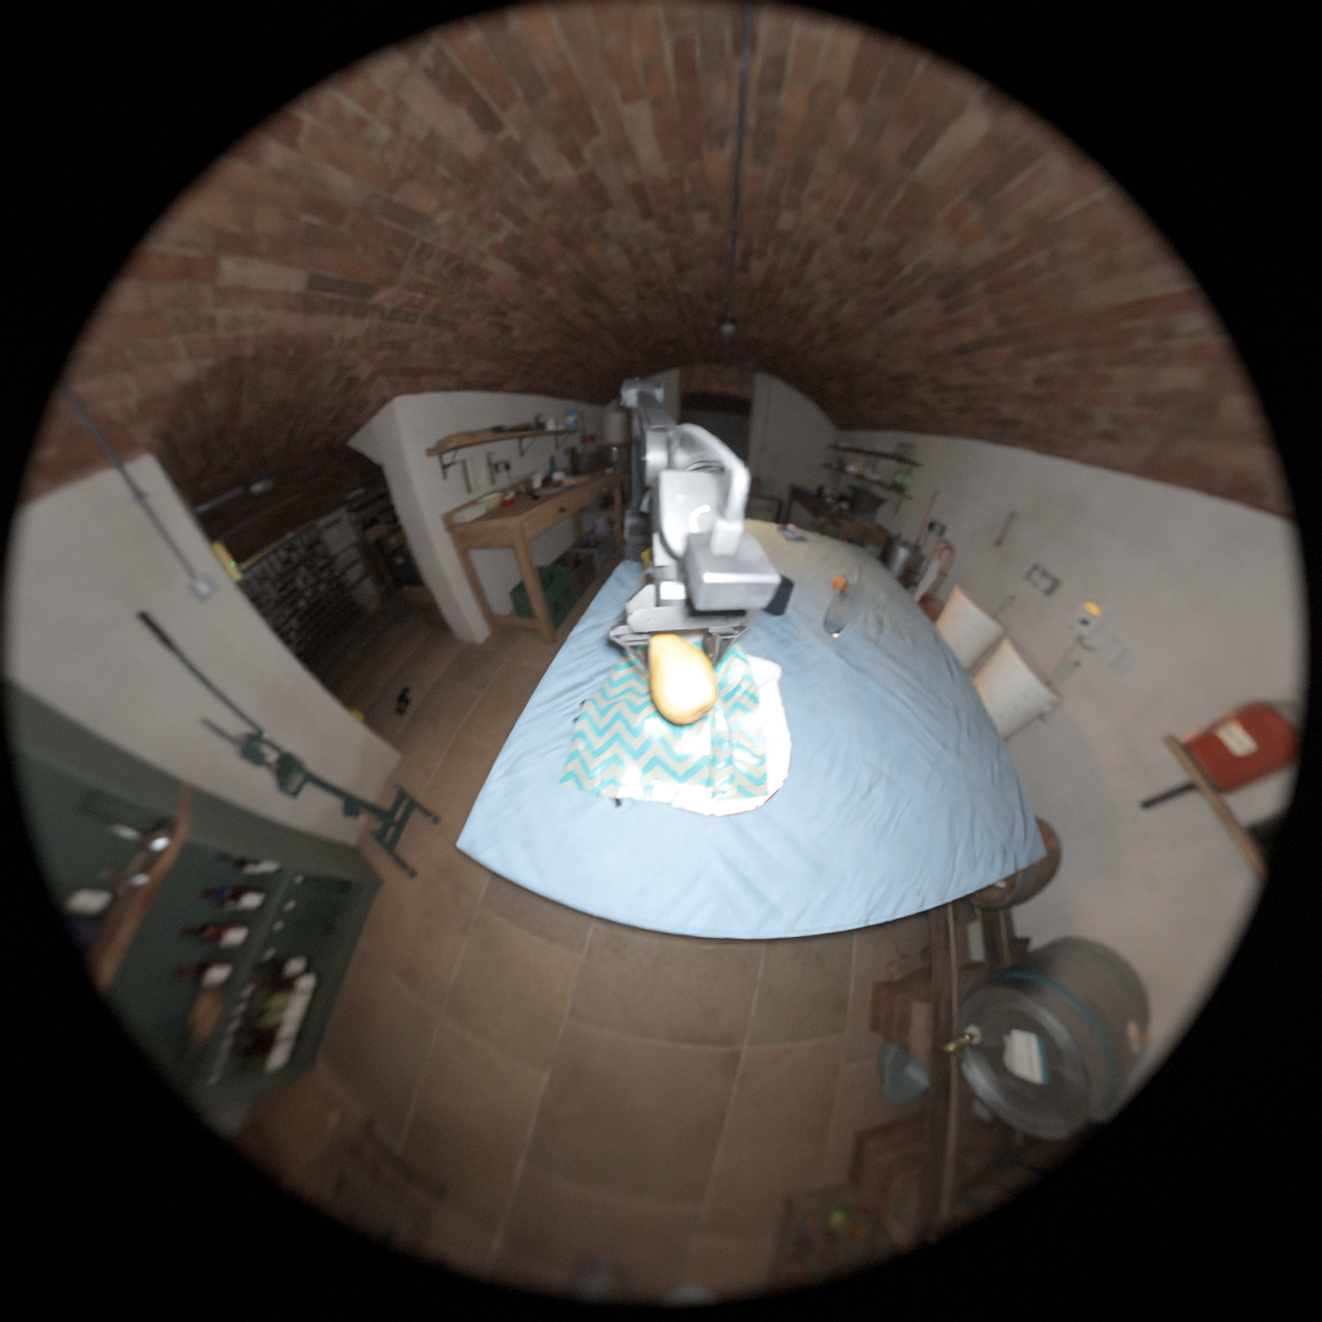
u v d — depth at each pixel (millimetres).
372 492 1850
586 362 1362
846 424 1802
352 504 1507
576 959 502
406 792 857
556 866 259
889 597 782
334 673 1399
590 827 305
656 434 191
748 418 4230
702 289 623
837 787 328
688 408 4324
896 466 1274
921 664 518
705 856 277
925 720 391
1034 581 346
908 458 995
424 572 1315
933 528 989
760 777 323
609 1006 365
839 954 421
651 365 1876
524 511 1135
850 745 379
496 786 334
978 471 541
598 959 512
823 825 287
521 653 1654
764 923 198
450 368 622
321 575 1385
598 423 2597
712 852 280
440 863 677
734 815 317
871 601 745
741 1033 257
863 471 1647
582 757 370
